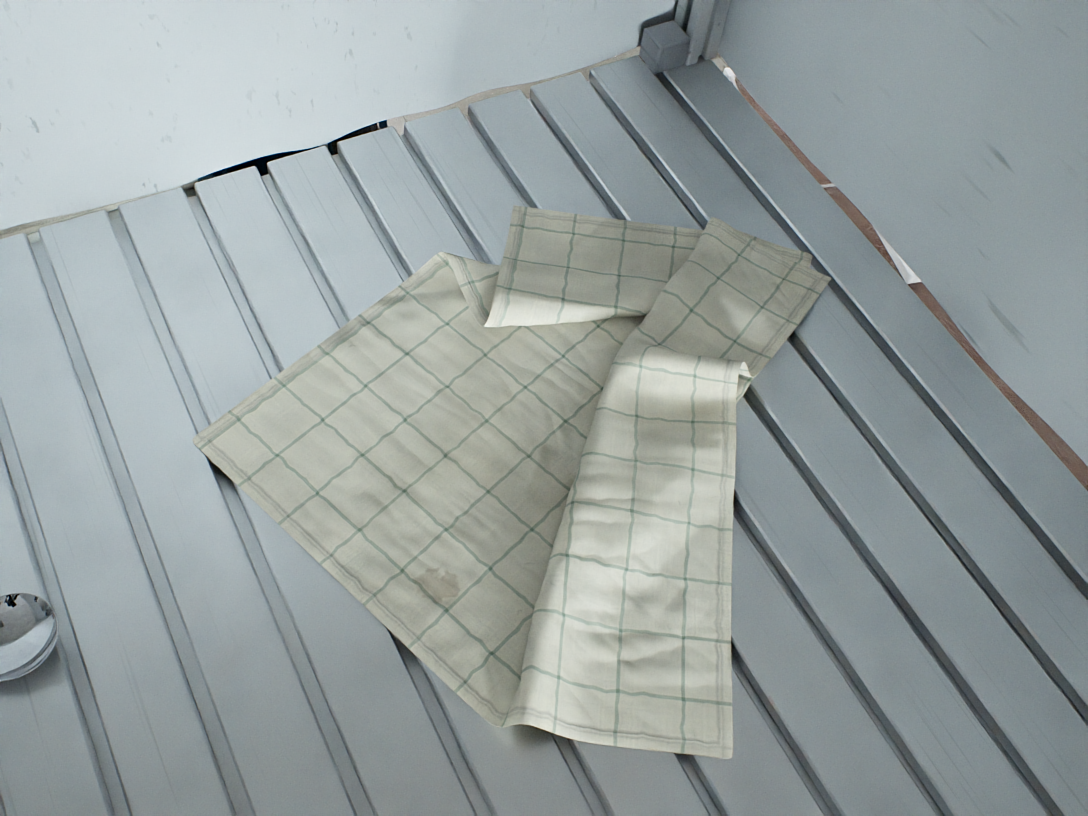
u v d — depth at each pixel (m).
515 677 0.600
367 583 0.623
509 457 0.677
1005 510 0.685
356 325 0.723
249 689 0.586
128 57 0.683
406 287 0.744
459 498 0.658
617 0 0.848
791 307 0.752
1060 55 0.615
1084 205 0.632
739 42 0.875
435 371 0.708
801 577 0.648
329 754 0.571
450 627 0.613
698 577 0.642
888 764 0.590
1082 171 0.626
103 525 0.632
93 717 0.583
